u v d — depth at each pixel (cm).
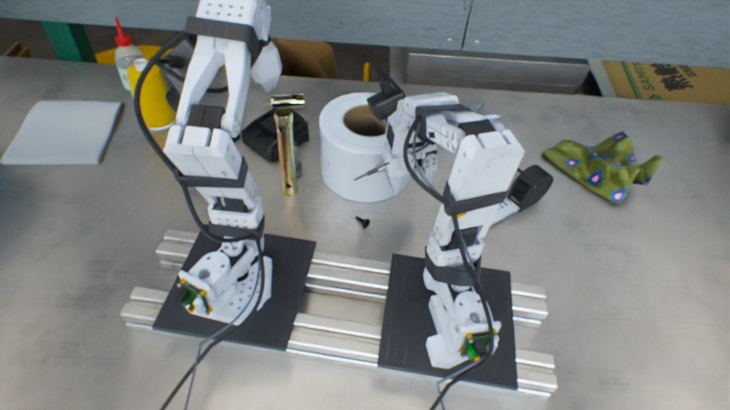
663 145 91.8
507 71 119.7
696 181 85.4
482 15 90.3
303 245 64.7
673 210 80.1
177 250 63.6
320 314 63.0
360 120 79.1
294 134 82.8
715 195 83.2
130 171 78.5
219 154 40.8
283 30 93.4
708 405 58.0
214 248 63.5
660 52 95.0
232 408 54.3
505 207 77.2
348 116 76.7
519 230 75.0
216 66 45.9
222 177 45.4
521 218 76.8
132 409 53.7
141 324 58.8
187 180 45.6
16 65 96.5
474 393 57.2
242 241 55.2
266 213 74.2
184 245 65.1
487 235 73.9
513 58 139.0
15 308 61.0
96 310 61.5
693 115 99.2
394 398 56.2
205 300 52.8
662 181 84.8
